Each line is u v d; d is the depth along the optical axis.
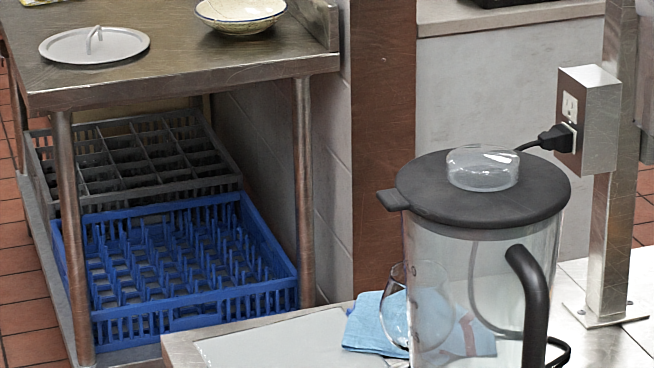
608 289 1.716
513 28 2.899
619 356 1.655
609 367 1.634
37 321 3.523
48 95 2.630
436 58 2.870
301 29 2.921
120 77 2.679
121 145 3.789
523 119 2.998
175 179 3.571
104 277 3.304
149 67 2.725
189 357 1.673
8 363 3.343
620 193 1.663
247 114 3.714
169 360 1.679
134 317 3.112
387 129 2.864
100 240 3.328
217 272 3.327
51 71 2.716
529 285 1.045
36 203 3.698
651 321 1.728
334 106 2.932
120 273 3.313
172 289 3.108
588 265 1.737
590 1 2.930
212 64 2.735
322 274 3.226
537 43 2.933
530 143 1.614
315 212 3.203
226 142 4.023
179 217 3.473
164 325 3.078
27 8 3.095
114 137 3.772
